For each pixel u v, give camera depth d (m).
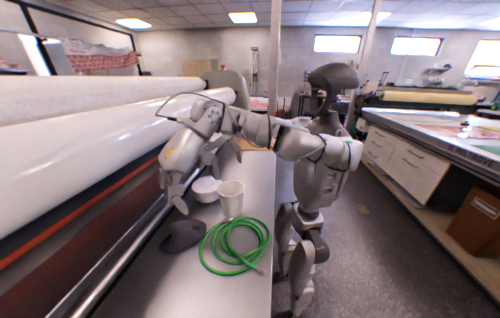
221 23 4.287
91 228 0.431
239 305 0.294
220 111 0.296
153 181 0.641
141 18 3.825
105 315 0.272
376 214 1.711
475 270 1.028
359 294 1.052
